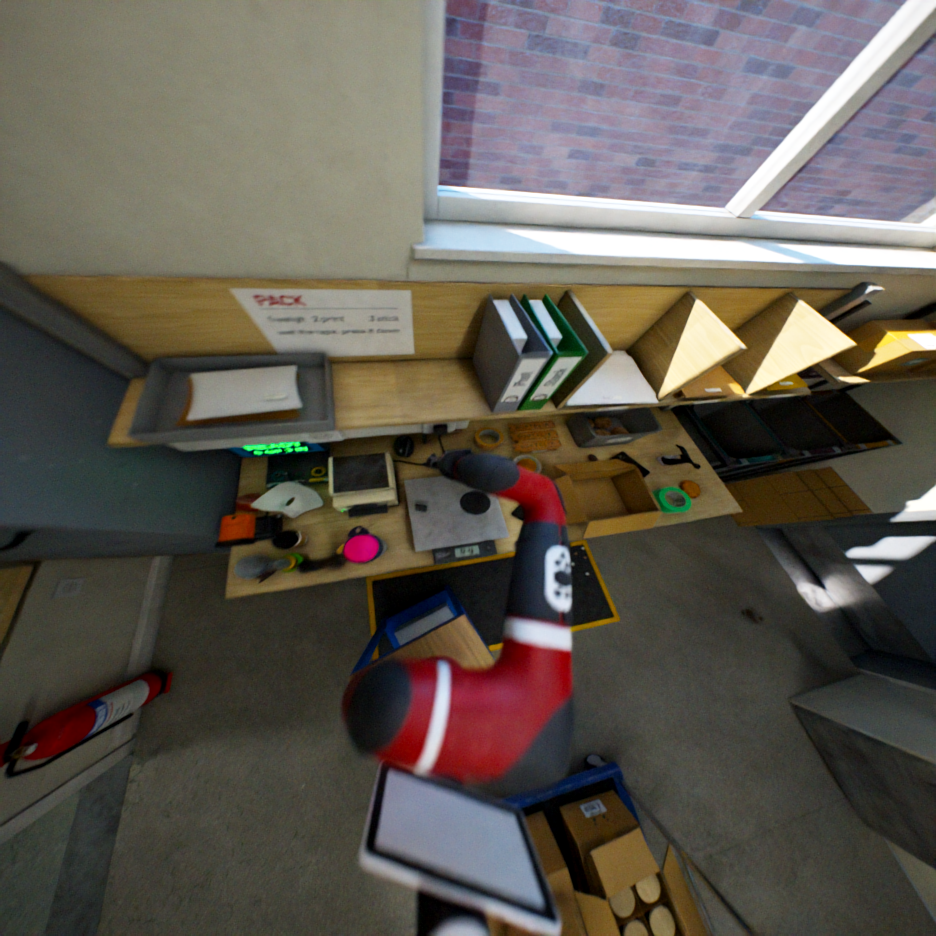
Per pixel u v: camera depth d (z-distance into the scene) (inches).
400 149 14.13
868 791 50.48
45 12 9.54
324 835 44.95
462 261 20.30
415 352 27.35
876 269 26.59
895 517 56.84
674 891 35.29
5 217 14.36
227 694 51.46
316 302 20.46
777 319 28.25
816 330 25.82
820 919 46.84
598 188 106.06
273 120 12.59
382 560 34.08
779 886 48.08
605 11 69.19
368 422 24.27
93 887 40.13
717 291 25.54
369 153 14.10
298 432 22.74
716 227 24.22
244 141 13.07
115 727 45.30
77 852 41.38
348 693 15.67
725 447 58.07
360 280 19.60
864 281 28.90
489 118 83.93
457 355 28.76
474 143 88.75
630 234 23.01
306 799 46.54
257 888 41.82
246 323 21.30
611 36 72.93
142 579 54.03
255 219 16.03
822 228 25.88
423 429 28.02
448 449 42.57
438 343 26.61
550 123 86.96
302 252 18.10
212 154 13.32
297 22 10.41
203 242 16.73
